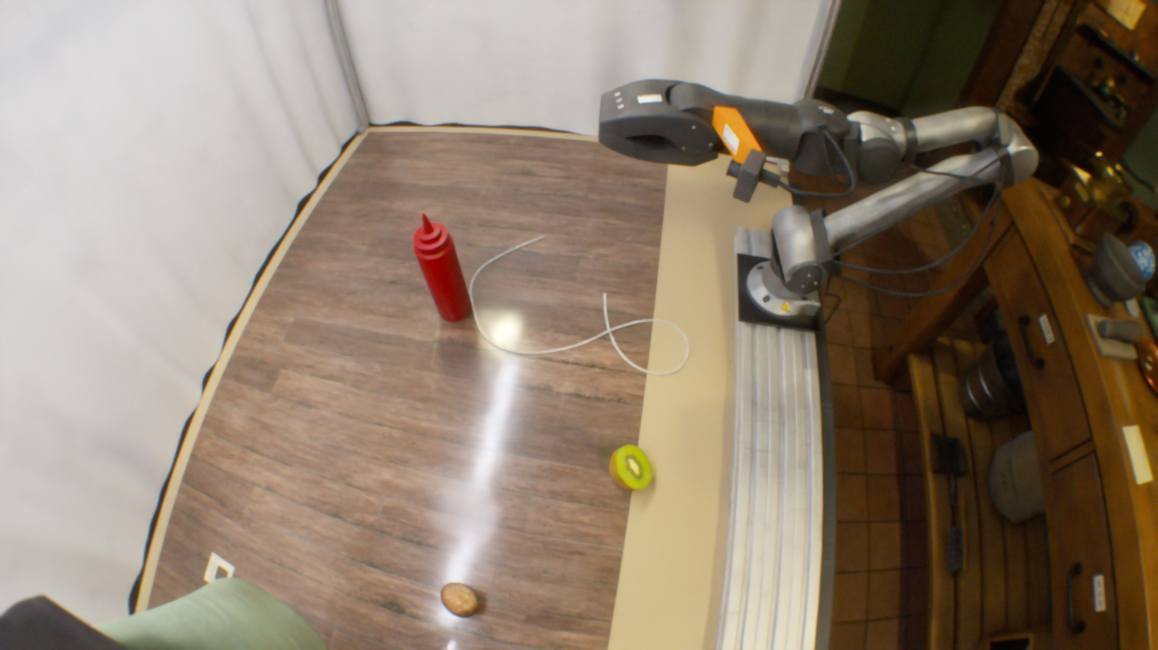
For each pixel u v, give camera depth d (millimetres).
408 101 993
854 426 1397
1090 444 524
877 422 1402
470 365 699
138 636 148
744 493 566
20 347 279
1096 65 1456
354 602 502
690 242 842
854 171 478
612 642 498
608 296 772
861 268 553
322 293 764
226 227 680
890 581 1114
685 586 538
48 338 325
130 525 459
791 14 699
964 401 1198
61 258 333
